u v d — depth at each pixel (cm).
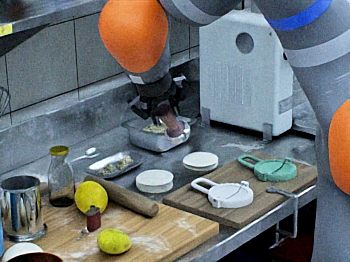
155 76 183.0
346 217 167.3
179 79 194.6
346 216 167.4
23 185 206.8
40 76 250.8
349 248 164.8
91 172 241.9
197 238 203.3
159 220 210.5
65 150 214.7
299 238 307.6
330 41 150.1
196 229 205.9
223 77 266.6
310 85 154.9
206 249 202.9
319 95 154.3
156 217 212.0
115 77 274.1
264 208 217.6
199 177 239.5
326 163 160.8
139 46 172.3
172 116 201.3
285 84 258.0
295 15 146.9
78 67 261.3
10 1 219.9
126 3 171.3
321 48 150.6
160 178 233.3
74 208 217.5
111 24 170.4
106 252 192.3
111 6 171.9
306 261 292.9
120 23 169.7
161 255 195.1
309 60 152.3
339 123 153.2
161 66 181.7
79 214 214.5
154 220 210.6
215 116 272.9
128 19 169.5
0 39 227.1
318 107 155.4
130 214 213.8
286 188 227.5
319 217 170.8
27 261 182.2
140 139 256.9
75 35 257.7
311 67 152.9
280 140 262.2
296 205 222.5
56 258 180.8
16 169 247.4
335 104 153.0
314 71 153.0
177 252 198.6
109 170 242.3
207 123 275.2
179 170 244.0
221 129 271.6
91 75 266.0
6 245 201.0
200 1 157.8
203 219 210.4
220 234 209.4
